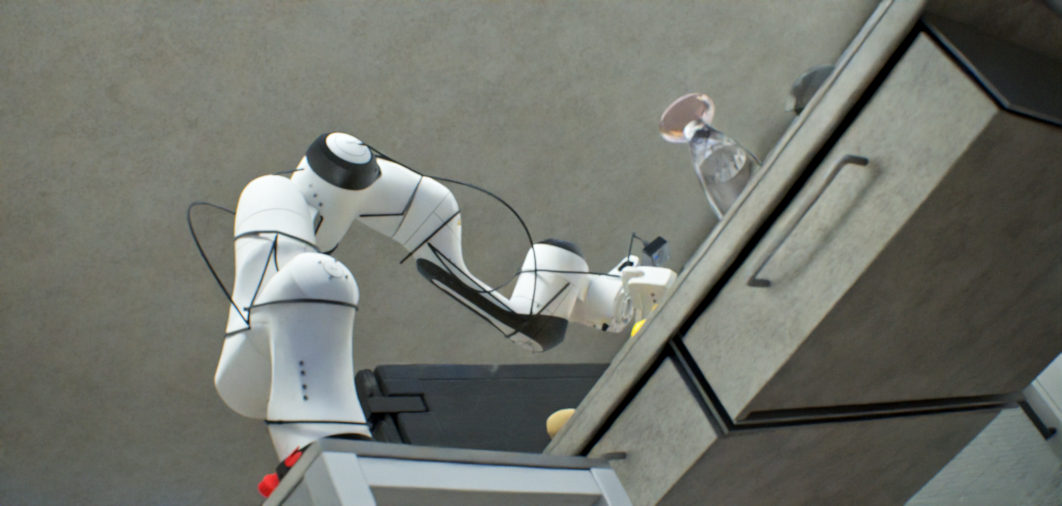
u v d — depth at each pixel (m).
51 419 3.993
